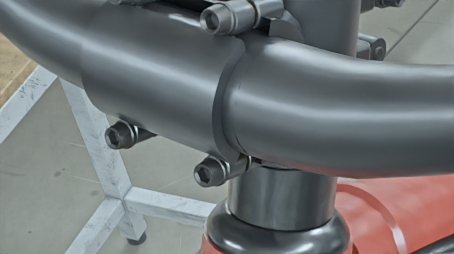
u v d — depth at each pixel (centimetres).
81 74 32.4
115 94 31.8
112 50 31.5
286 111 28.4
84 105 210.3
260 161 31.9
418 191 42.6
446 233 42.8
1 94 131.8
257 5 30.3
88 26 32.7
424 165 26.6
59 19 33.4
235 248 36.1
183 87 30.0
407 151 26.5
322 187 35.9
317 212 36.1
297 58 29.0
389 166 27.2
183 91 30.0
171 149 254.6
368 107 27.0
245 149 30.1
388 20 272.7
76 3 33.3
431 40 263.9
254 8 30.3
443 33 264.9
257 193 35.8
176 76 30.1
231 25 29.6
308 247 35.9
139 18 31.4
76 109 212.3
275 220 35.9
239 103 29.3
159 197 223.6
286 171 35.3
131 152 256.6
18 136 269.2
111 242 237.1
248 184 35.9
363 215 40.0
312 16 33.4
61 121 270.0
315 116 27.9
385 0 36.7
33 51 34.3
